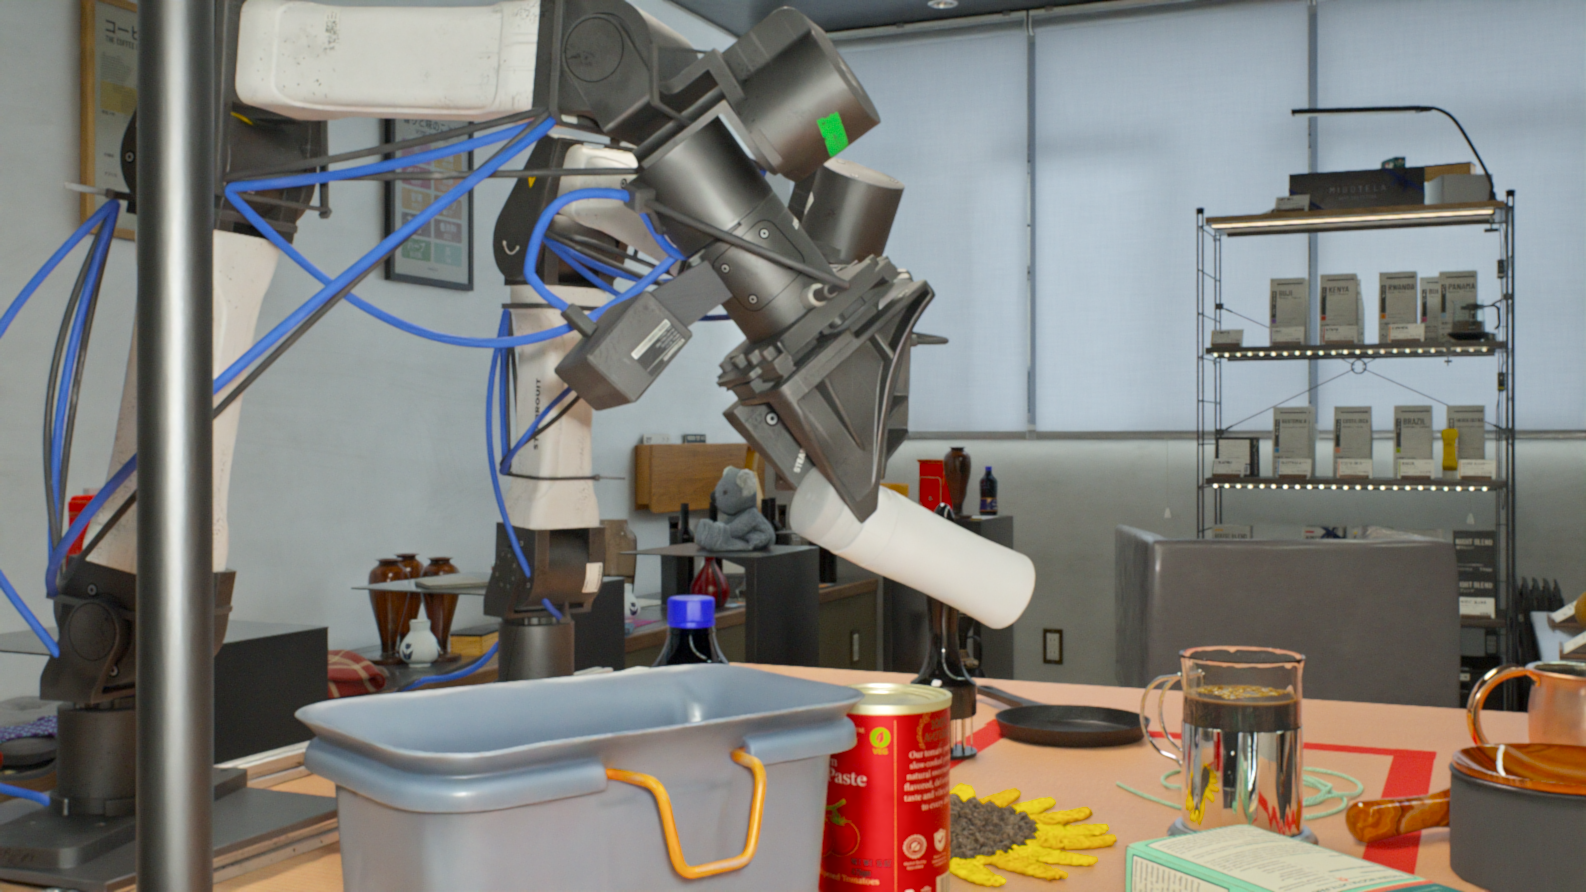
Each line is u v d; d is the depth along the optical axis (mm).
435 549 4039
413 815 551
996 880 867
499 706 671
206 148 394
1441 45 4813
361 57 832
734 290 786
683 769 599
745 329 800
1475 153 4507
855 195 992
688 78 772
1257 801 925
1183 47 5125
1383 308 4581
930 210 5472
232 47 841
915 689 843
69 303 862
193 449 390
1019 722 1349
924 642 4460
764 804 627
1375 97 4889
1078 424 5261
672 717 720
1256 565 3633
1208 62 5093
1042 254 5312
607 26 770
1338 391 4930
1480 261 4767
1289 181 4686
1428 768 1172
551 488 1259
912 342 974
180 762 388
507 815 553
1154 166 5162
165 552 387
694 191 769
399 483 3906
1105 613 5293
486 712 666
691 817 603
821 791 647
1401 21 4859
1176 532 5199
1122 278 5203
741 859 574
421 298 3988
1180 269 5127
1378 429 4883
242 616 3413
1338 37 4933
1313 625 3615
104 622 862
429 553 4016
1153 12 5124
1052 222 5298
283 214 898
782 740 618
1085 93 5254
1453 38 4799
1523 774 914
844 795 791
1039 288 5316
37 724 2459
